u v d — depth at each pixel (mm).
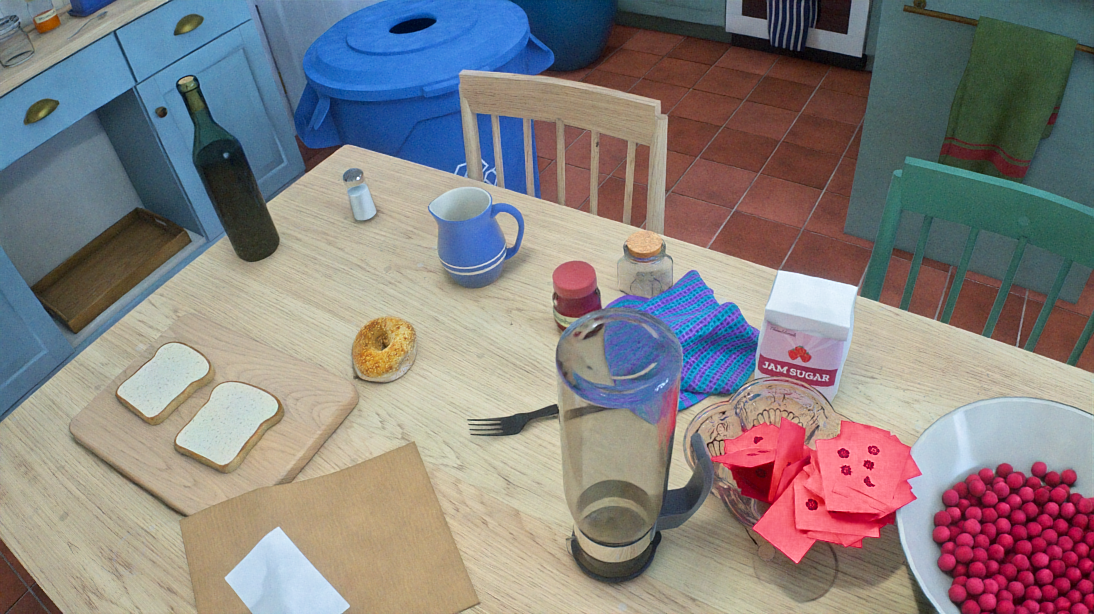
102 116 2210
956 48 1658
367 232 1142
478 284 1010
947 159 1764
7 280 1783
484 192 981
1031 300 1913
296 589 704
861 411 806
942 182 946
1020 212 909
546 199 2467
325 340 977
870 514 615
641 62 3133
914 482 656
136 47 1905
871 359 858
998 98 1603
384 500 782
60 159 2166
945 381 821
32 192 2116
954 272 2025
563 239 1079
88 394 946
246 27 2195
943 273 2027
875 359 857
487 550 733
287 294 1055
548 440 825
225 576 719
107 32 1805
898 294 1986
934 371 833
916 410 797
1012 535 634
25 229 2131
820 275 2073
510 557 725
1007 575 605
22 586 1565
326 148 2879
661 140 1161
